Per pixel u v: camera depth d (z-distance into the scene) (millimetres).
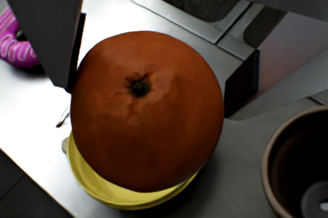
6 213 1556
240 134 530
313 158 455
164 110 164
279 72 154
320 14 100
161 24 630
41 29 139
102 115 167
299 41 143
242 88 181
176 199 510
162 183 177
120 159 170
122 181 178
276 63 158
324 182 474
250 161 512
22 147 586
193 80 173
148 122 162
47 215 1521
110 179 181
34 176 562
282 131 413
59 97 610
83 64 181
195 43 603
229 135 532
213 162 521
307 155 449
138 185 178
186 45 185
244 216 484
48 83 625
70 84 186
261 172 399
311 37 135
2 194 1596
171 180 177
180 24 619
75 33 152
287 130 417
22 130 598
